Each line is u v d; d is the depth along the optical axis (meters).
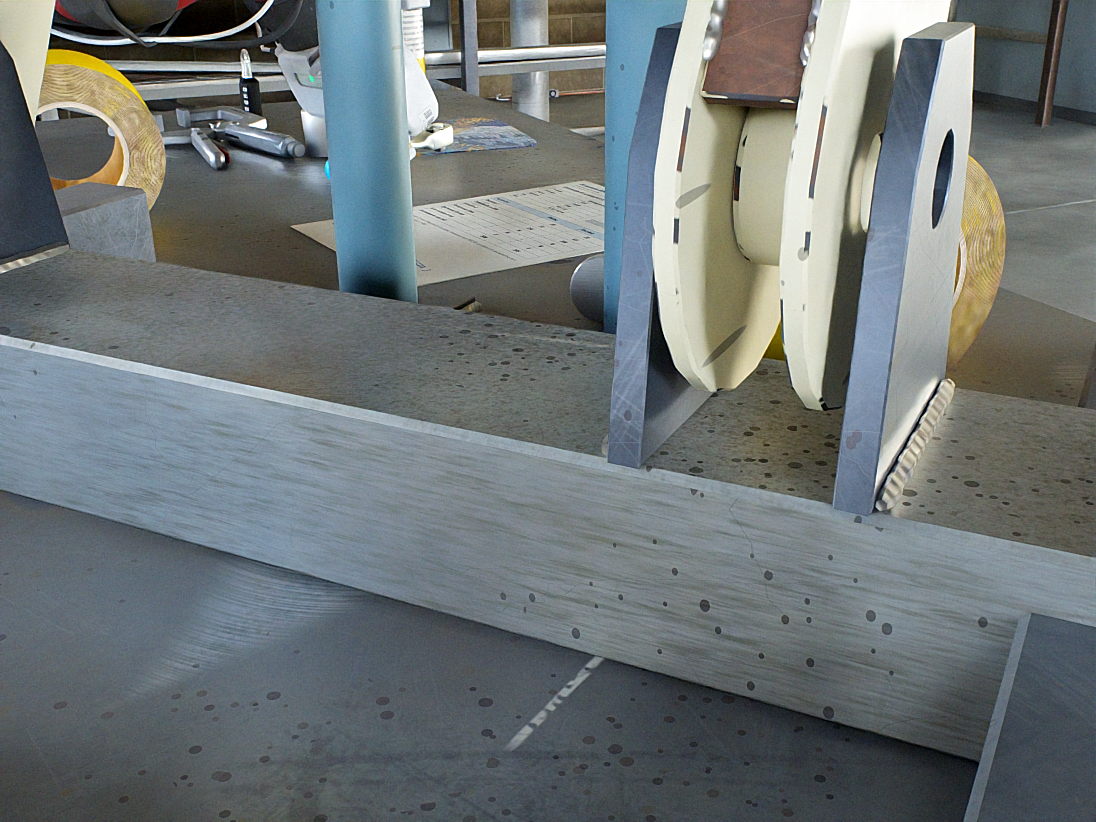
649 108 0.374
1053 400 0.653
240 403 0.469
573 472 0.410
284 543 0.487
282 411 0.461
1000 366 0.700
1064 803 0.279
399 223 0.721
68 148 1.328
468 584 0.450
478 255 0.920
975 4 6.107
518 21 5.278
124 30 0.997
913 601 0.370
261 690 0.421
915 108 0.341
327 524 0.472
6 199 0.612
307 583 0.486
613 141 0.624
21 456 0.544
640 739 0.395
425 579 0.459
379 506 0.456
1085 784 0.285
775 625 0.395
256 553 0.497
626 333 0.388
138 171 0.951
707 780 0.377
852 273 0.382
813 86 0.321
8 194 0.612
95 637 0.452
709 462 0.401
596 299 0.769
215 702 0.415
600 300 0.768
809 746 0.391
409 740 0.396
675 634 0.415
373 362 0.490
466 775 0.380
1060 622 0.348
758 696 0.409
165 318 0.543
